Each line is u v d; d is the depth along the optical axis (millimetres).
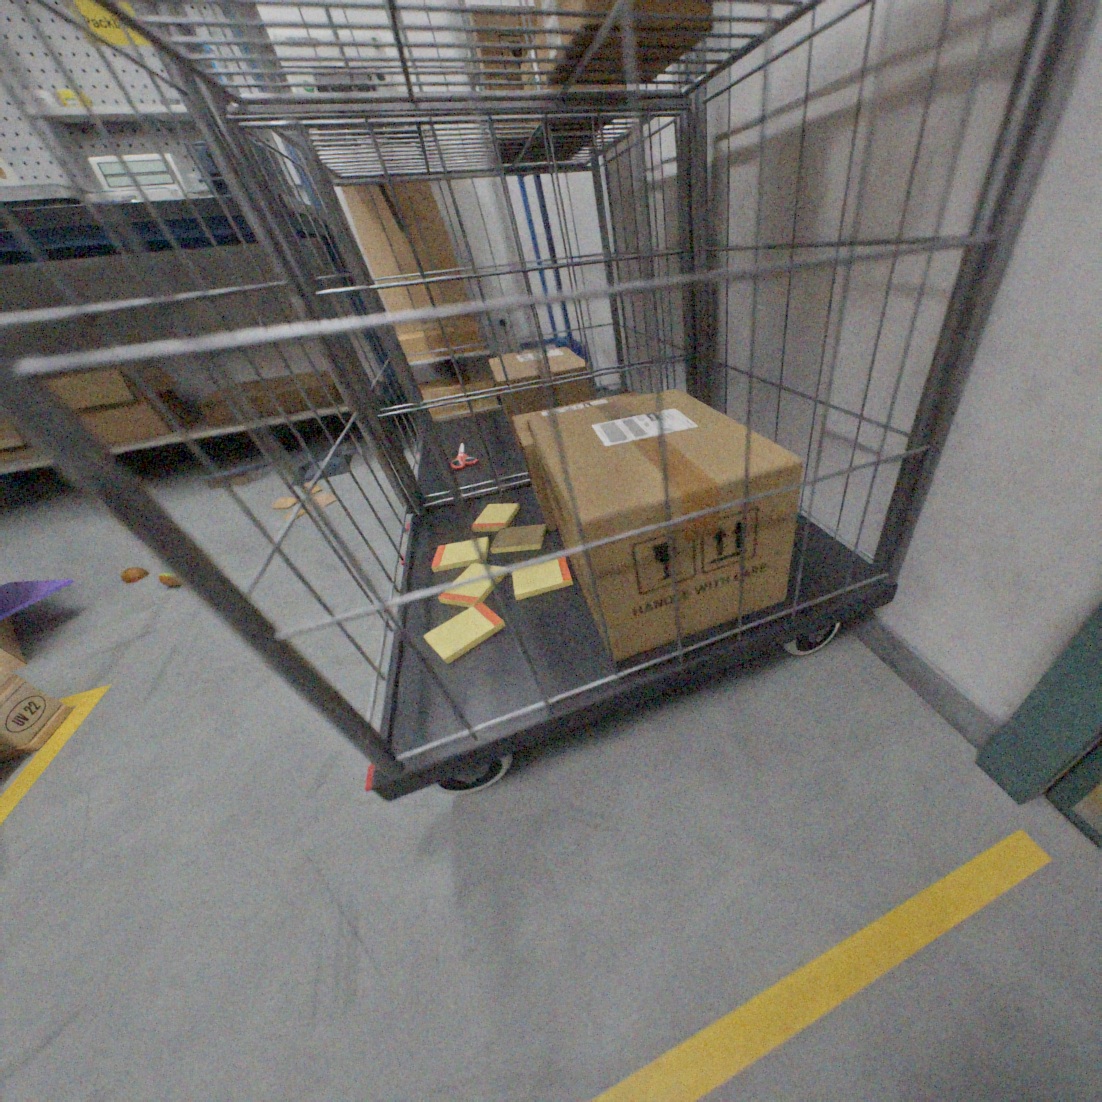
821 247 627
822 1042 442
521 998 487
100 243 1282
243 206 645
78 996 521
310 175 230
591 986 490
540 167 1284
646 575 540
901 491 615
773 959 495
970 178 459
